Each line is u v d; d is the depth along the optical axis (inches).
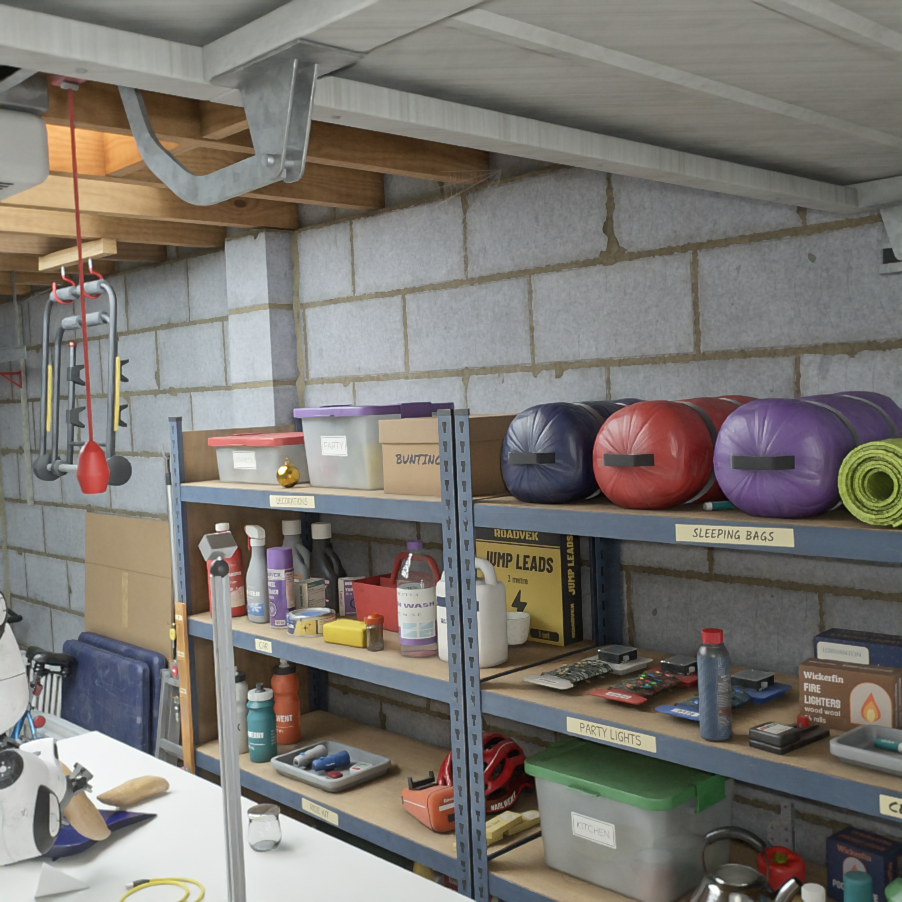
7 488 193.49
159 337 149.16
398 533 114.26
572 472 74.94
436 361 108.11
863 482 58.45
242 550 119.18
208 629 109.74
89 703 157.61
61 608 179.63
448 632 82.90
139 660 149.14
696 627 87.47
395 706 116.58
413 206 109.08
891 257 65.04
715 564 85.75
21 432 187.08
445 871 85.20
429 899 76.26
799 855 76.31
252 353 125.06
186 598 114.16
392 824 91.39
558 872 80.97
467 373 104.97
